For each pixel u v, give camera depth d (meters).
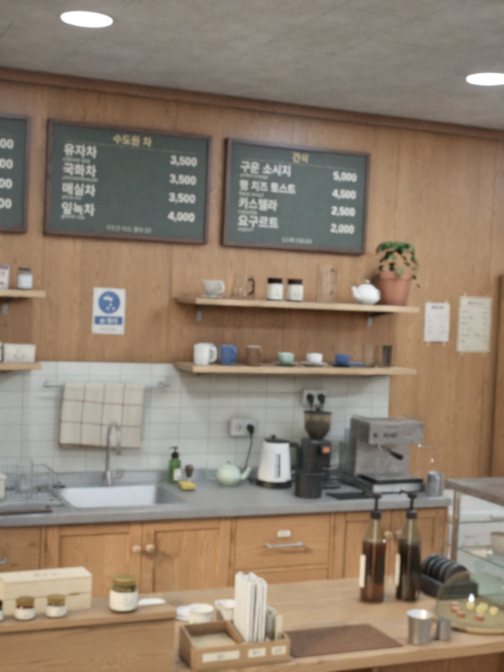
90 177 4.692
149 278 4.856
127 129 4.738
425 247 5.436
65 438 4.671
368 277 5.313
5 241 4.586
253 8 3.403
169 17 3.563
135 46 4.012
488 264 5.598
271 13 3.454
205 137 4.888
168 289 4.896
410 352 5.439
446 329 5.517
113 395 4.748
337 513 4.627
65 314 4.711
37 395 4.671
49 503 4.244
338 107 5.104
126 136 4.746
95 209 4.710
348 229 5.223
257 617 2.701
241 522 4.446
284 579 4.543
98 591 4.224
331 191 5.173
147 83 4.723
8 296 4.521
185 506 4.364
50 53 4.200
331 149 5.150
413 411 5.468
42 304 4.667
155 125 4.823
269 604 3.239
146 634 2.575
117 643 2.547
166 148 4.824
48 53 4.202
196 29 3.710
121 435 4.782
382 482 4.847
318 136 5.154
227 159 4.938
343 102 4.967
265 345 5.110
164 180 4.829
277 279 4.860
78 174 4.670
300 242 5.123
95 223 4.714
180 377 4.933
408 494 3.331
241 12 3.458
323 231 5.169
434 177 5.432
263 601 2.708
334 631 2.988
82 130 4.665
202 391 4.981
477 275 5.574
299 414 5.193
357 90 4.666
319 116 5.117
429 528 4.834
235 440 5.065
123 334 4.823
